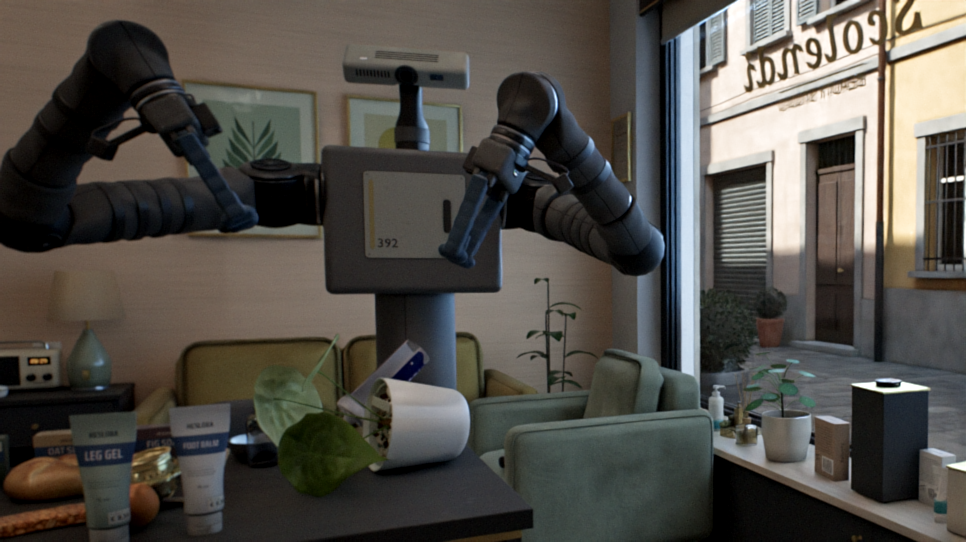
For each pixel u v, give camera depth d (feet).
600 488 8.551
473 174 3.732
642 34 12.772
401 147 5.226
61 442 3.603
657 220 13.077
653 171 12.995
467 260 3.885
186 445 2.821
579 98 13.515
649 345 13.136
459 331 12.803
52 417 9.491
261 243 11.439
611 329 14.021
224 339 11.291
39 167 3.637
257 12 11.257
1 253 10.102
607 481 8.580
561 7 13.284
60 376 10.074
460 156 5.189
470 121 12.700
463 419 3.817
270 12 11.331
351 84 11.869
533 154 13.202
